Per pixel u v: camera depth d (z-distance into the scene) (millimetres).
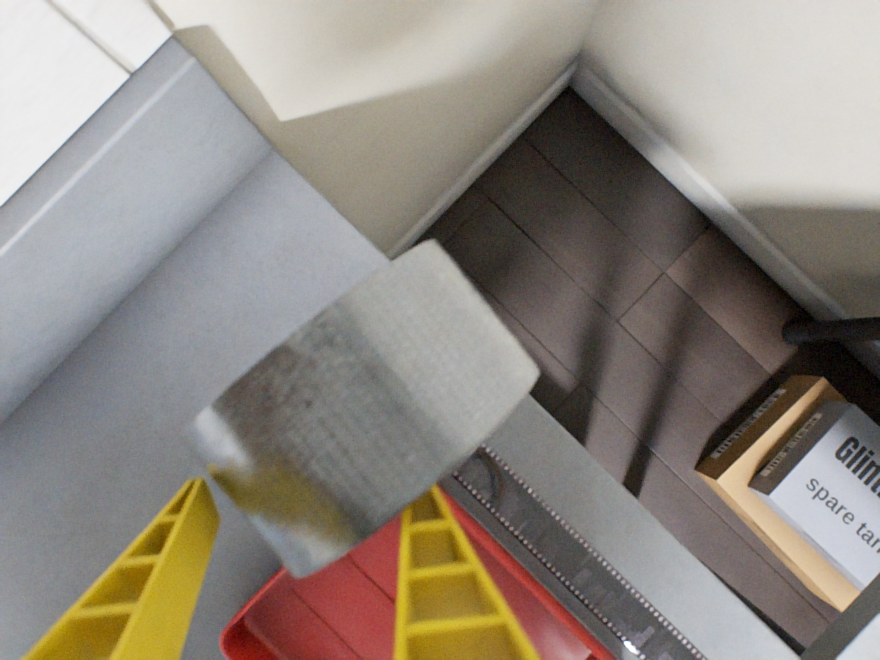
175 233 493
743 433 1353
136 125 359
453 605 152
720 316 1409
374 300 166
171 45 356
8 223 353
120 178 385
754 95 1013
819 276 1286
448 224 1418
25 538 507
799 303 1405
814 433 1224
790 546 1274
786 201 1171
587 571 503
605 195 1419
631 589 503
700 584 503
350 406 160
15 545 506
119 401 510
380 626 500
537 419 508
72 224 383
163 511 179
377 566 501
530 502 505
